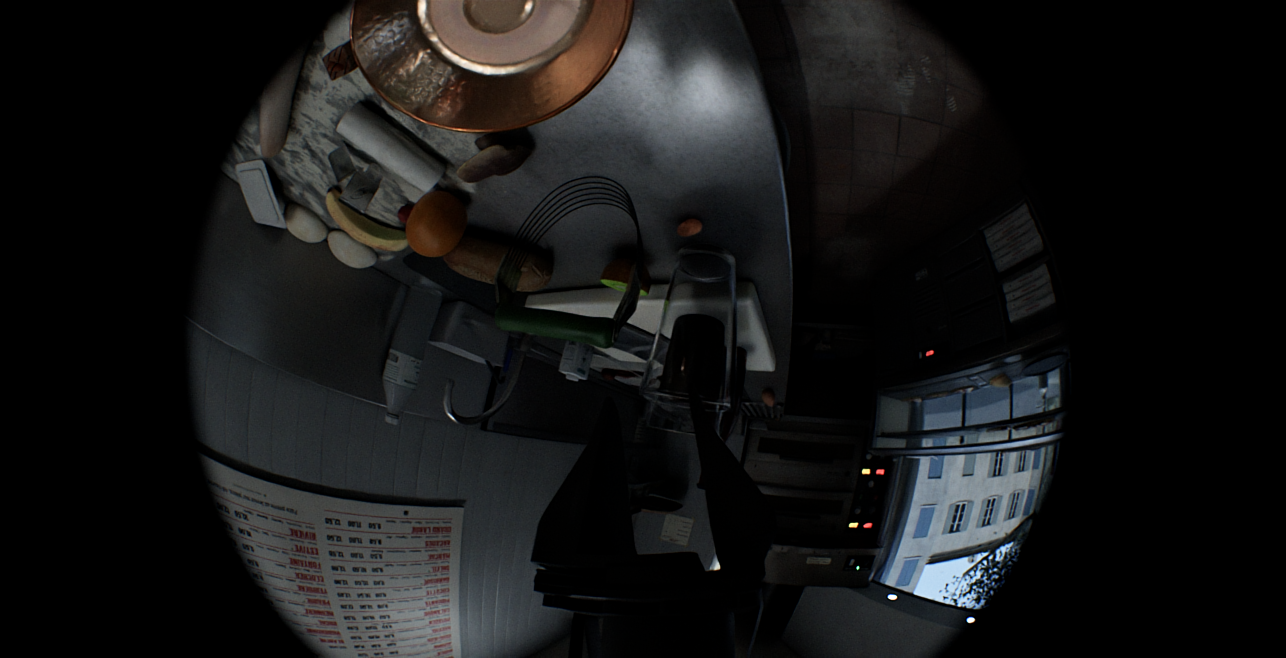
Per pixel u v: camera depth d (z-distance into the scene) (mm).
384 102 130
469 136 186
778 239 251
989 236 532
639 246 210
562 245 348
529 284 365
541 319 204
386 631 377
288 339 335
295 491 313
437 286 581
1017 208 306
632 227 290
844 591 987
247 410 232
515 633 883
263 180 141
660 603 78
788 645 1068
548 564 89
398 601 476
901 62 315
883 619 601
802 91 652
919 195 787
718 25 85
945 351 814
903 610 532
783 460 1660
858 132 698
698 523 1710
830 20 330
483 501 872
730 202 224
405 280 578
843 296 1832
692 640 69
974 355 629
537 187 250
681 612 73
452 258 328
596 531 105
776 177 183
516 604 929
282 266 302
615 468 138
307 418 393
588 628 98
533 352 928
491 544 876
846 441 1502
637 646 69
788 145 205
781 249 264
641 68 124
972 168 453
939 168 592
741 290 332
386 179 234
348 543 409
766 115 135
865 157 788
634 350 607
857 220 1139
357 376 502
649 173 214
